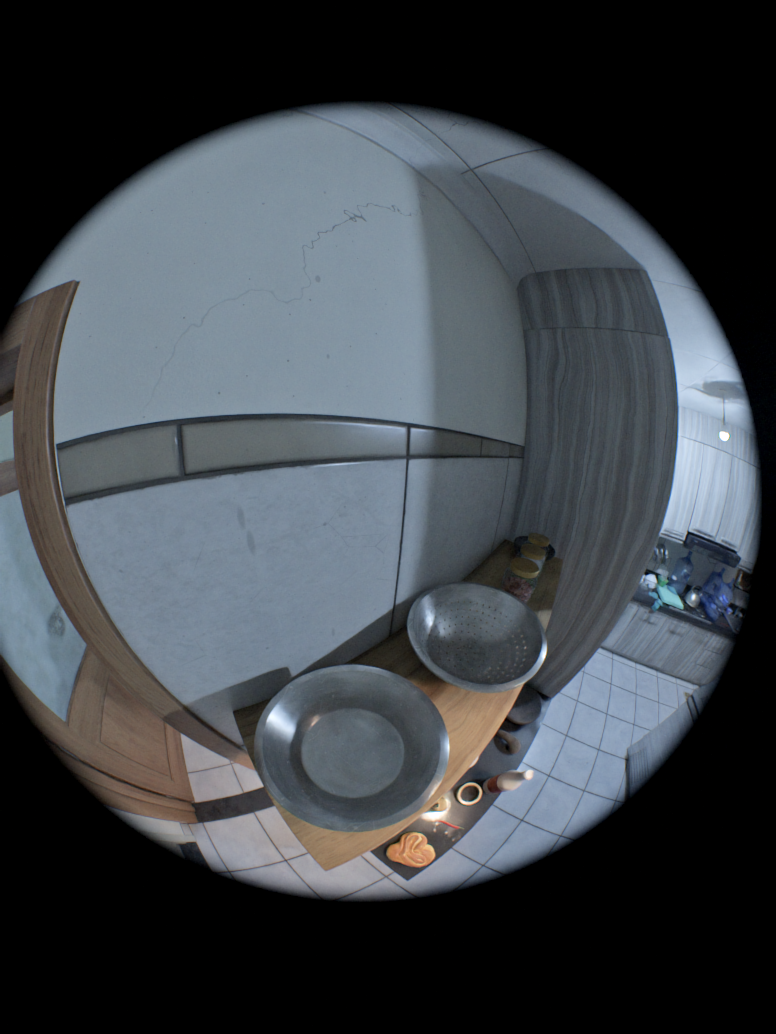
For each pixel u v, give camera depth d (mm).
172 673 135
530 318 504
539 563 467
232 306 112
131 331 69
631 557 368
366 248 153
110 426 83
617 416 367
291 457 184
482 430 406
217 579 163
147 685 107
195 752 564
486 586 367
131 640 106
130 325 66
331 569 243
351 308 174
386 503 272
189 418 124
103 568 91
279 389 161
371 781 112
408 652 327
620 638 960
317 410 187
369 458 241
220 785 400
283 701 171
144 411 99
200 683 157
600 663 990
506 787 181
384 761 138
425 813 206
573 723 610
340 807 70
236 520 166
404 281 199
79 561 73
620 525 409
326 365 179
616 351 290
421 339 243
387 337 210
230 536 165
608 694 635
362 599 291
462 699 223
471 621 357
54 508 53
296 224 100
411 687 193
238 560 173
